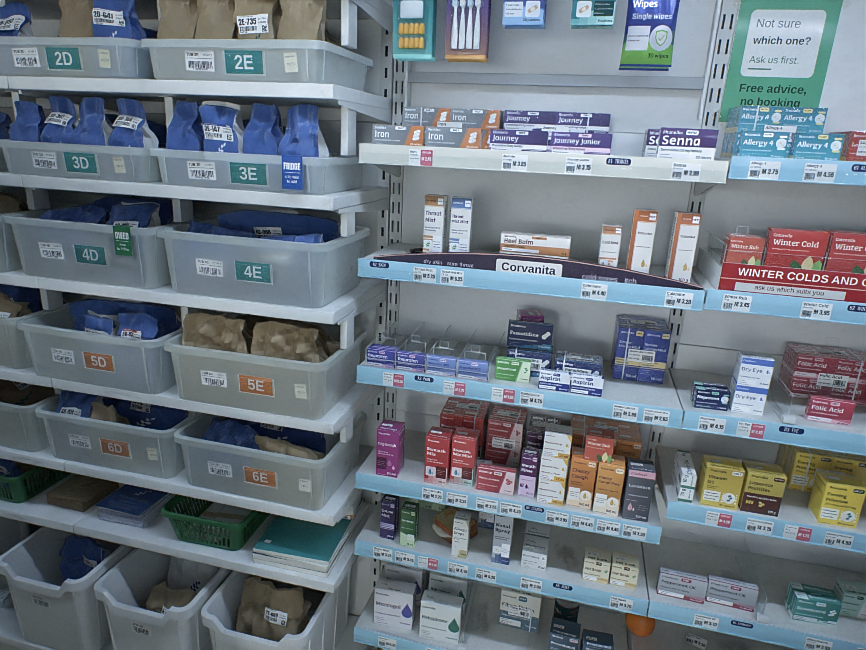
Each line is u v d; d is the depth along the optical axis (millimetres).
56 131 1417
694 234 1226
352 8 1252
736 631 1386
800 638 1352
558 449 1399
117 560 1829
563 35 1401
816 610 1372
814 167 1098
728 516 1315
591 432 1394
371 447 1821
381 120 1557
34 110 1433
